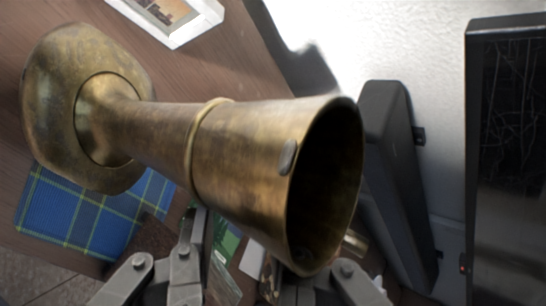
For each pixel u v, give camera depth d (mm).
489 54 266
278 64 629
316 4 454
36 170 326
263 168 96
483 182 414
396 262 1385
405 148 542
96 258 400
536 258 500
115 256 415
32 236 340
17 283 917
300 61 582
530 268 539
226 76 467
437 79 447
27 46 297
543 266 509
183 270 117
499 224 477
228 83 473
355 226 949
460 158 563
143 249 379
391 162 515
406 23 401
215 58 446
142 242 387
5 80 292
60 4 306
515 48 250
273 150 94
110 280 114
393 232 752
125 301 107
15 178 318
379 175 547
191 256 123
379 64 483
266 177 95
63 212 356
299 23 503
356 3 416
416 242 766
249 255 621
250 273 639
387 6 396
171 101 416
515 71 266
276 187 91
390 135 482
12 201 321
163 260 130
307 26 499
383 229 1113
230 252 559
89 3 322
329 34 488
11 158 311
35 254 349
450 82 439
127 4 331
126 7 332
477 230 530
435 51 411
